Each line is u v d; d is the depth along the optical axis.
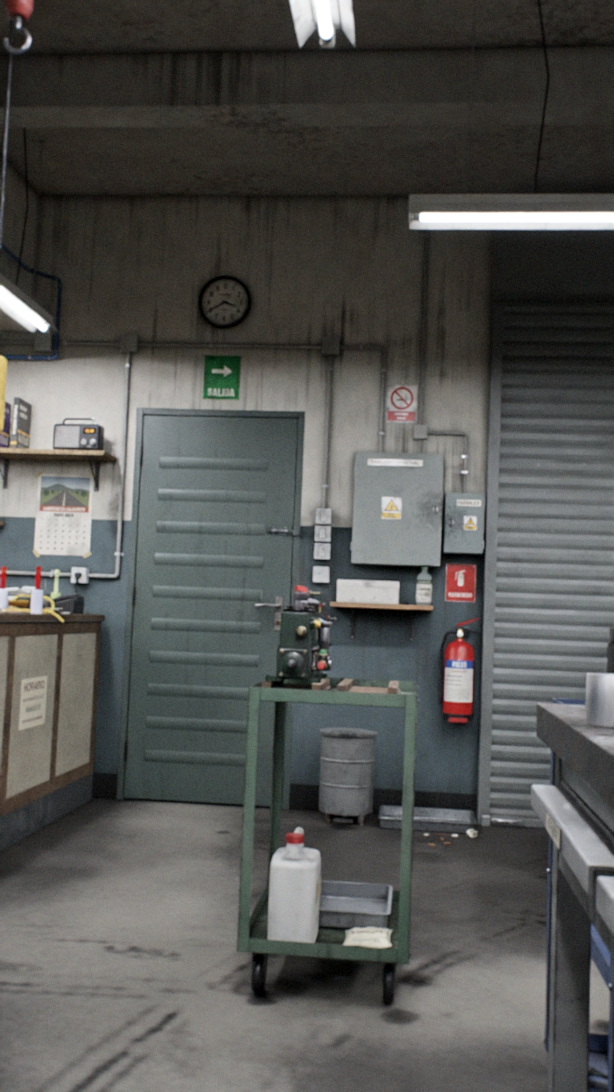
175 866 3.978
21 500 5.470
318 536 5.259
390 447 5.295
